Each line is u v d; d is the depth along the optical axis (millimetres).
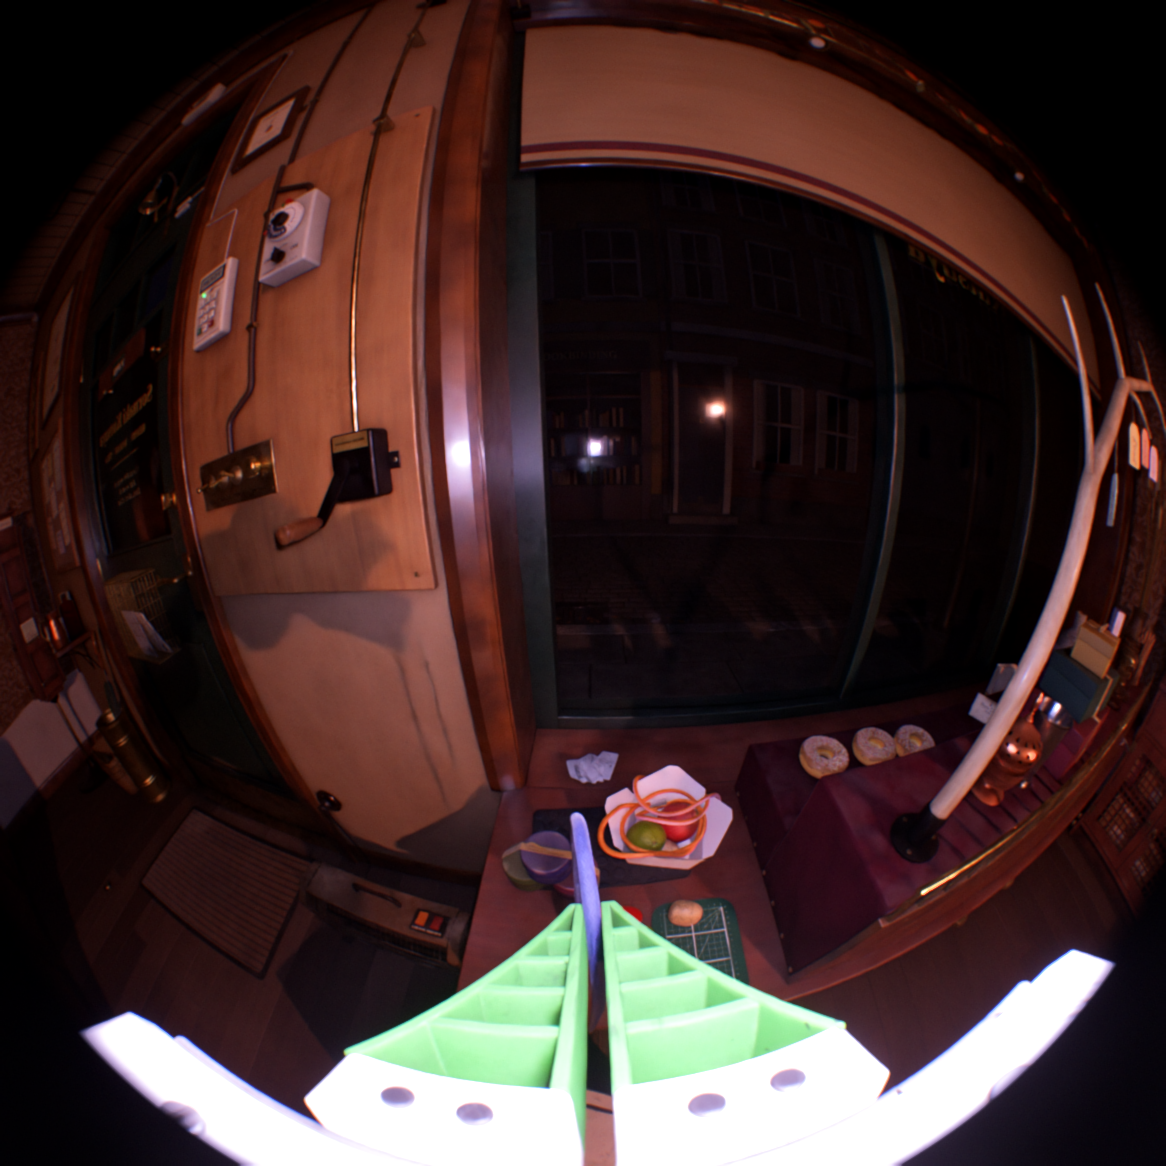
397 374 396
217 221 225
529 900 456
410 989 555
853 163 239
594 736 821
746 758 595
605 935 64
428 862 880
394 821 798
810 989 244
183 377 373
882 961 233
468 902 849
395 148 228
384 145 221
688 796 553
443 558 490
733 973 306
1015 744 196
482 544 490
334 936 651
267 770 879
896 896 186
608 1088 321
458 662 580
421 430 443
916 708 741
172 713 855
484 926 408
